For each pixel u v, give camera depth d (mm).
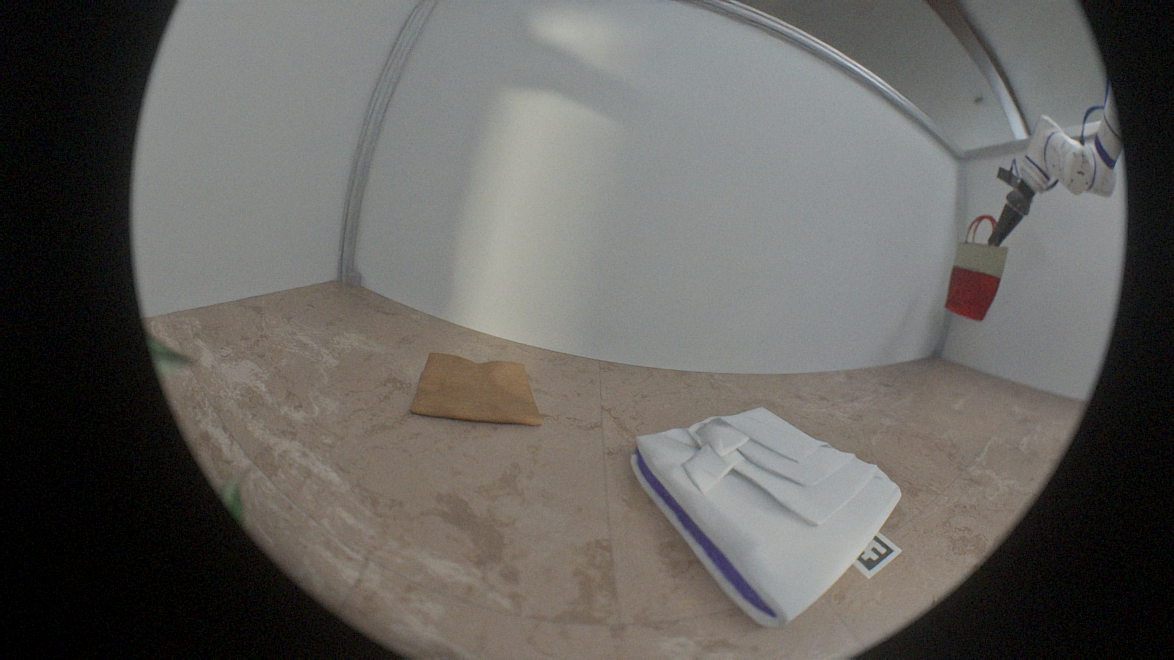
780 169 568
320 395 156
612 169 529
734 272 548
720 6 549
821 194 578
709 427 264
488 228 501
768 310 553
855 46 1543
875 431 285
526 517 145
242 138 155
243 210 176
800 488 158
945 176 661
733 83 564
